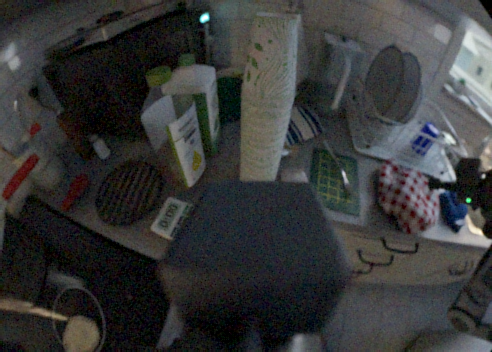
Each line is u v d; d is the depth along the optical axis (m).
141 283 0.320
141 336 0.263
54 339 0.221
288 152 0.477
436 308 0.844
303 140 0.519
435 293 0.918
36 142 0.346
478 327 0.101
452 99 0.492
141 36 0.328
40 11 0.251
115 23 0.285
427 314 0.842
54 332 0.231
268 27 0.176
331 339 0.896
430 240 0.353
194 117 0.326
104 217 0.400
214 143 0.467
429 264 0.591
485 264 0.111
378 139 0.537
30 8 0.191
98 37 0.281
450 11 0.171
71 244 0.353
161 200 0.427
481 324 0.097
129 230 0.385
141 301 0.300
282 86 0.233
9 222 0.238
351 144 0.524
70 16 0.371
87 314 0.271
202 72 0.344
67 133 0.411
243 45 0.696
